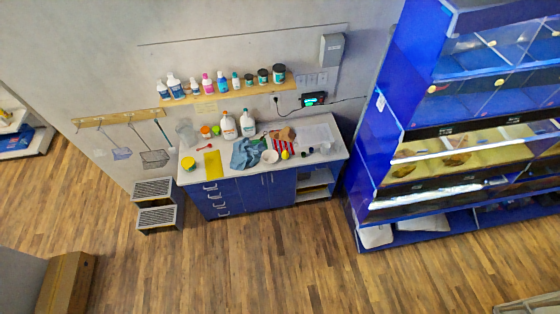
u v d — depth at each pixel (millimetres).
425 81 1151
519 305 1870
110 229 2616
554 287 2268
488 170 1908
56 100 1726
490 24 970
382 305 2202
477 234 2546
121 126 2012
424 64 1141
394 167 1600
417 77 1201
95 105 1814
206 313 2183
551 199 2699
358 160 2066
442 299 2224
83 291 2221
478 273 2340
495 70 1143
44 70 1550
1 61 1463
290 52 1743
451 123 1407
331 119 2260
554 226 2584
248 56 1709
